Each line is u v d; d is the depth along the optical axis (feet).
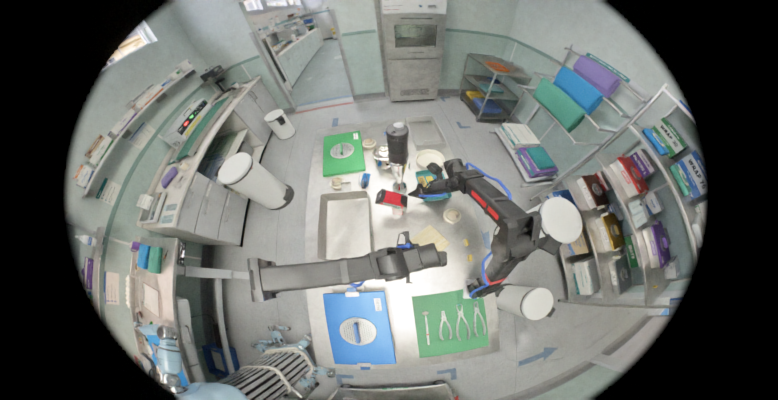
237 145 5.453
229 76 5.525
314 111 8.395
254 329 3.854
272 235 5.400
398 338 1.696
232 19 3.007
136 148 2.528
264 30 7.612
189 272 3.097
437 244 2.216
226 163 4.114
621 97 2.006
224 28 3.238
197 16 2.124
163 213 2.824
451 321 1.744
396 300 1.942
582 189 3.420
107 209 1.630
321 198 2.406
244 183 4.136
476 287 1.600
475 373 2.917
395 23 4.153
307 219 2.526
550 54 3.520
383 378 3.104
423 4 3.404
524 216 0.978
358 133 3.192
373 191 2.666
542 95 3.878
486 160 6.204
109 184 1.716
